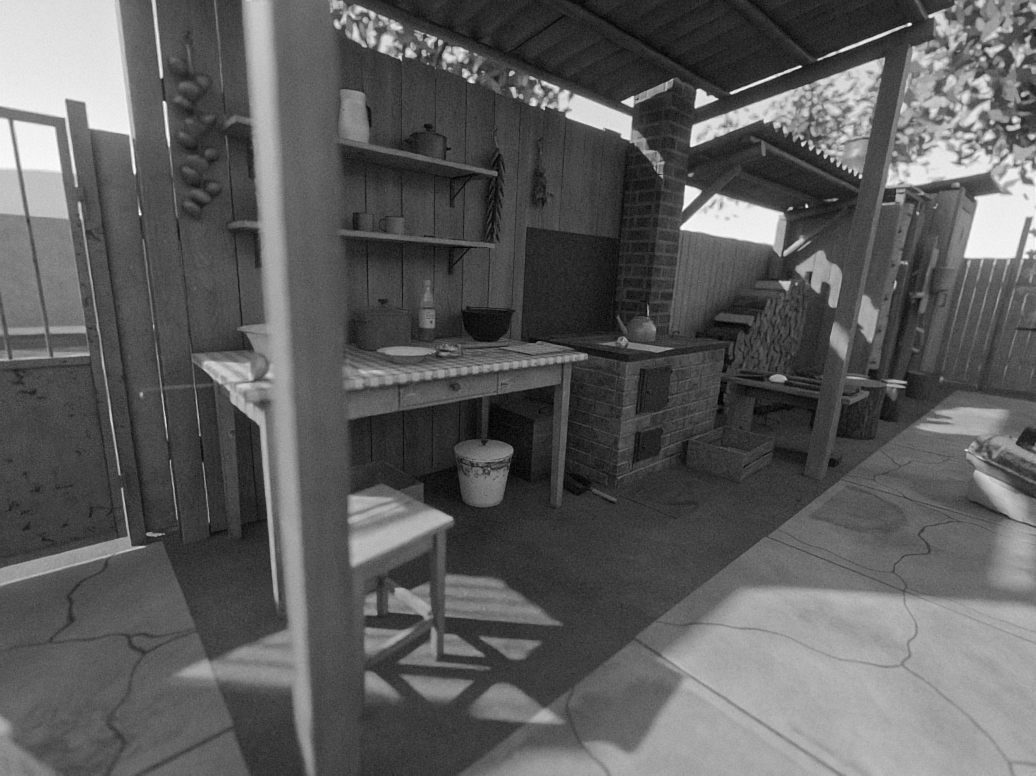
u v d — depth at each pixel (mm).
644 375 2541
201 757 1112
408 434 2527
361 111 1890
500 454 2308
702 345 2917
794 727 1253
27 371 1621
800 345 5194
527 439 2630
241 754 1124
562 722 1239
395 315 2012
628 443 2609
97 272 1689
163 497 1982
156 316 1731
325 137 715
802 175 3975
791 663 1465
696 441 2919
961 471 3098
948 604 1775
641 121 3086
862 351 4795
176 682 1307
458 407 2709
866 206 2539
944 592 1845
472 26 2312
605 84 2876
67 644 1418
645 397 2581
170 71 1624
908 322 5182
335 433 818
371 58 2036
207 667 1359
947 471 3087
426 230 2360
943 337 5904
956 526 2369
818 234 4907
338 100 1984
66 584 1674
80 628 1480
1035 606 1785
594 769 1124
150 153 1629
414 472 2600
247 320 1925
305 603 844
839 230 4814
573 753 1160
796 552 2074
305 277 736
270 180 708
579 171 2956
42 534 1730
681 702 1313
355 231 1913
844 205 4678
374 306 2069
